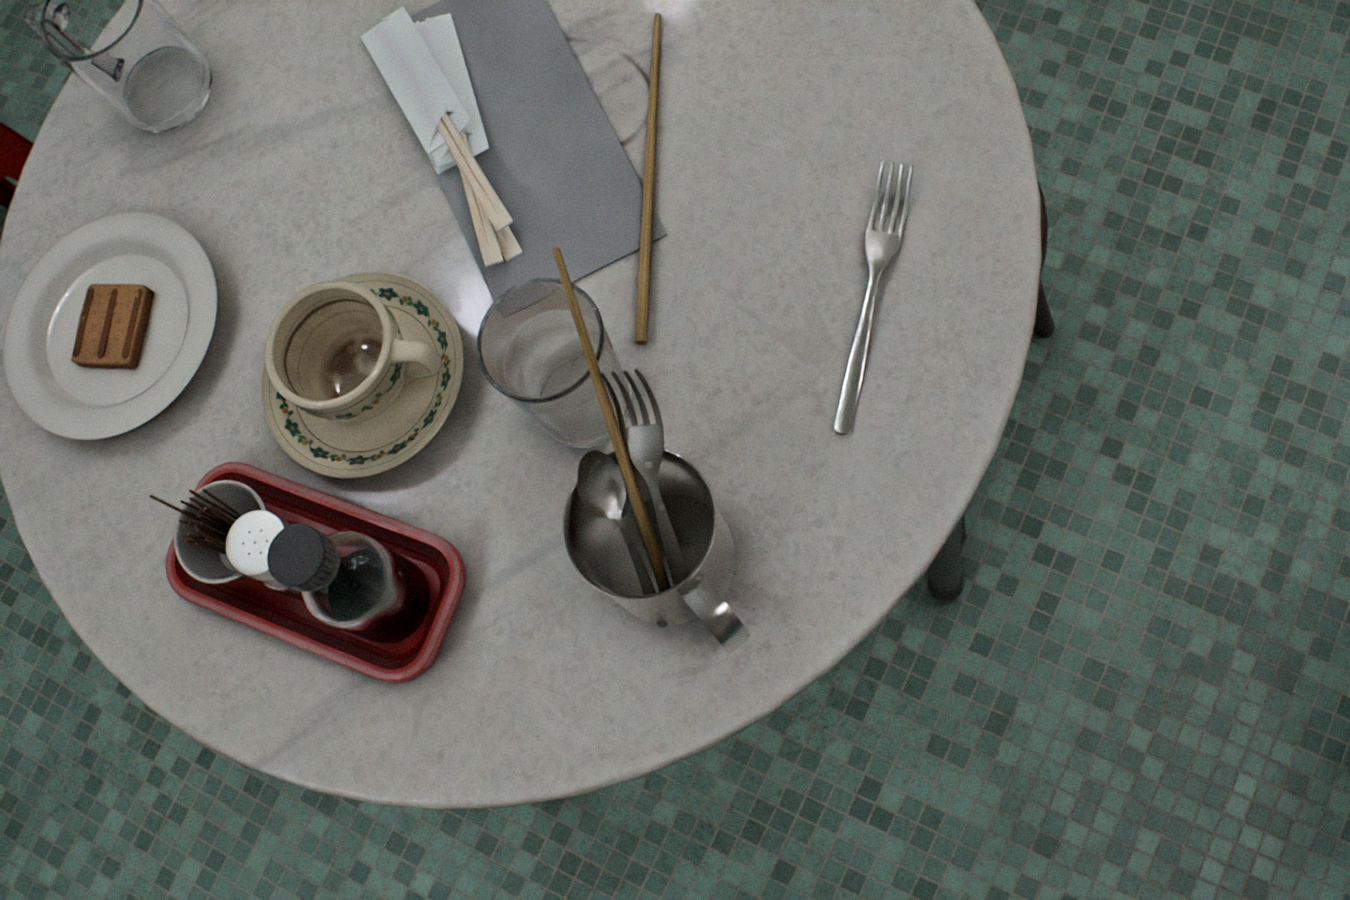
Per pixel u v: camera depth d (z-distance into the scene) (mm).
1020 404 1569
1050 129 1662
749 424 825
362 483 856
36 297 916
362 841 1549
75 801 1620
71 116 981
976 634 1503
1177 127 1635
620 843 1502
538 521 830
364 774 802
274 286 908
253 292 910
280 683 827
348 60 952
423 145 907
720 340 844
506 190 896
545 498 833
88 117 978
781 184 868
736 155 879
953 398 809
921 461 801
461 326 876
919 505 794
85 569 872
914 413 810
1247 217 1588
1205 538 1491
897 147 862
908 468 802
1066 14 1704
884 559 789
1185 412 1535
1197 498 1505
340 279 874
